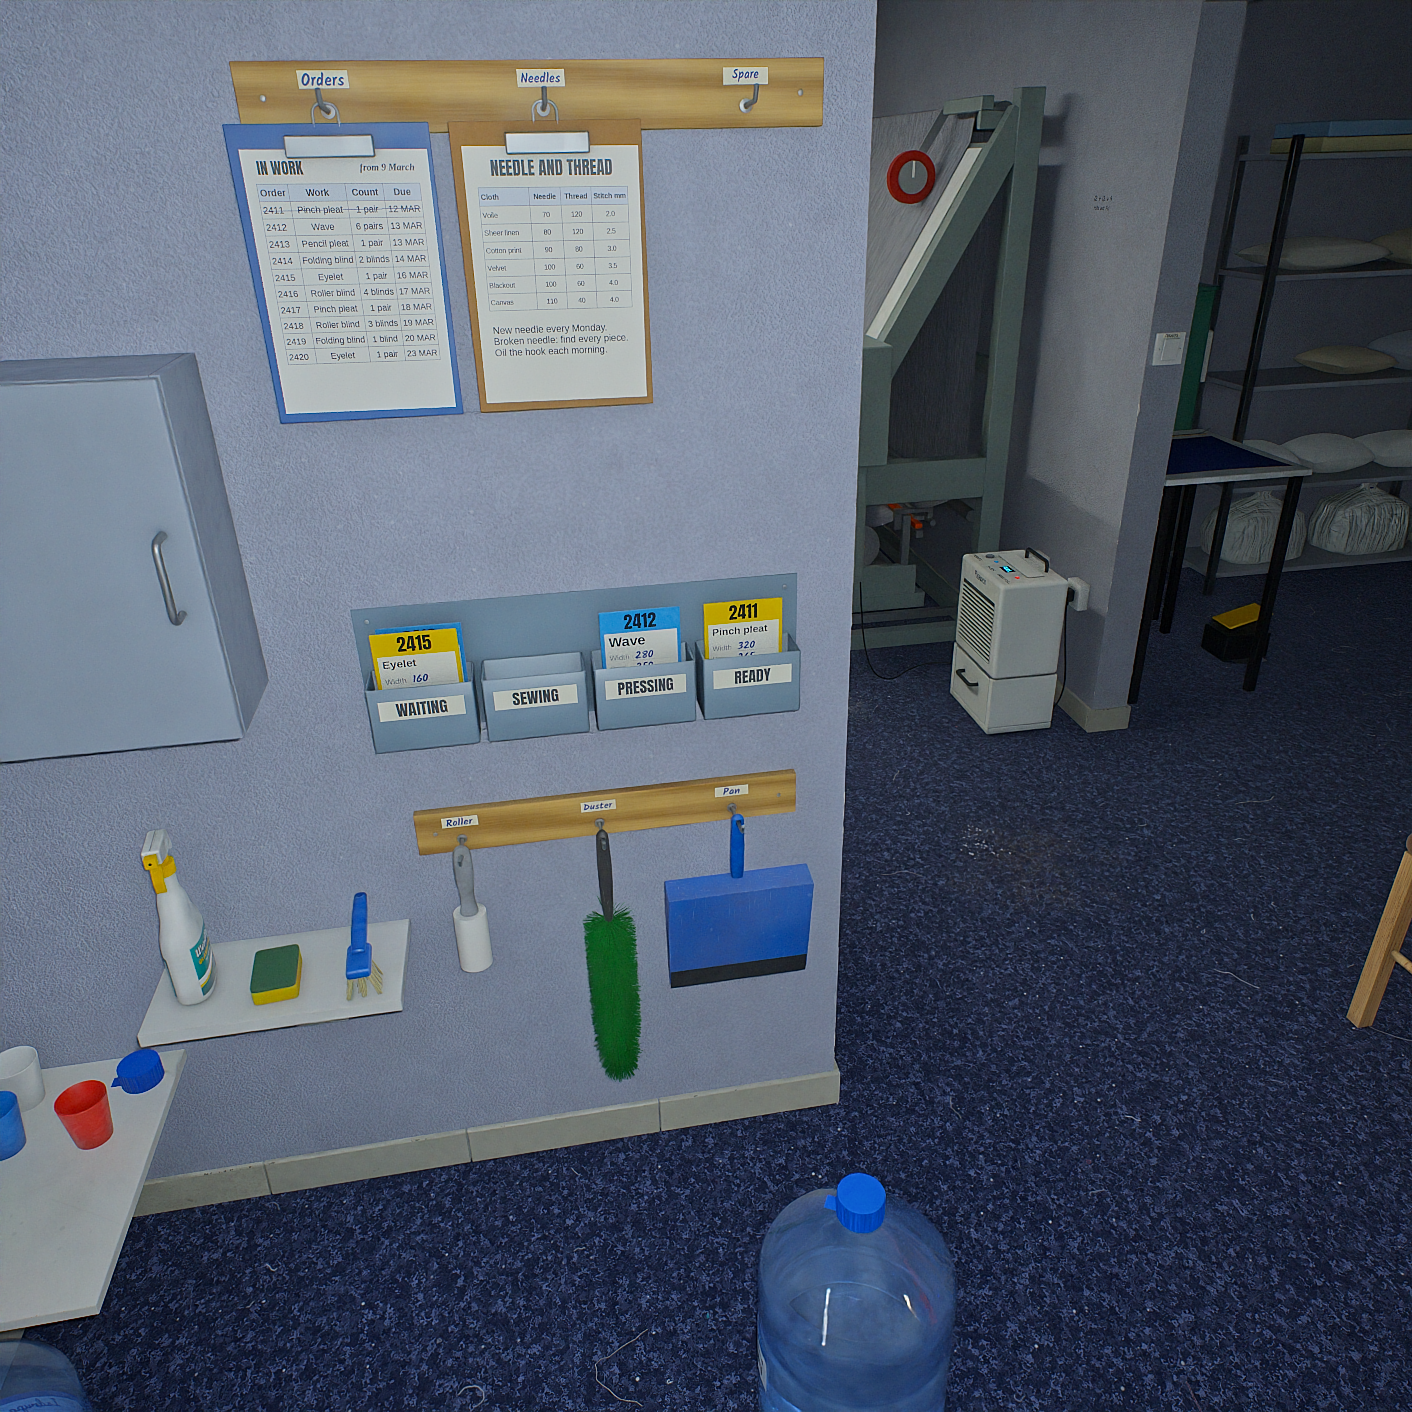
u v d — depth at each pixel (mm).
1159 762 3345
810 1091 2134
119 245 1311
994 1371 1683
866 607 3987
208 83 1258
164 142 1275
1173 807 3114
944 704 3729
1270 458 3537
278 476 1460
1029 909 2706
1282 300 4437
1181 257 2908
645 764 1757
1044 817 3080
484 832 1738
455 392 1404
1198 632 4241
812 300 1486
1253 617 3967
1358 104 4150
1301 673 3891
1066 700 3640
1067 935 2613
